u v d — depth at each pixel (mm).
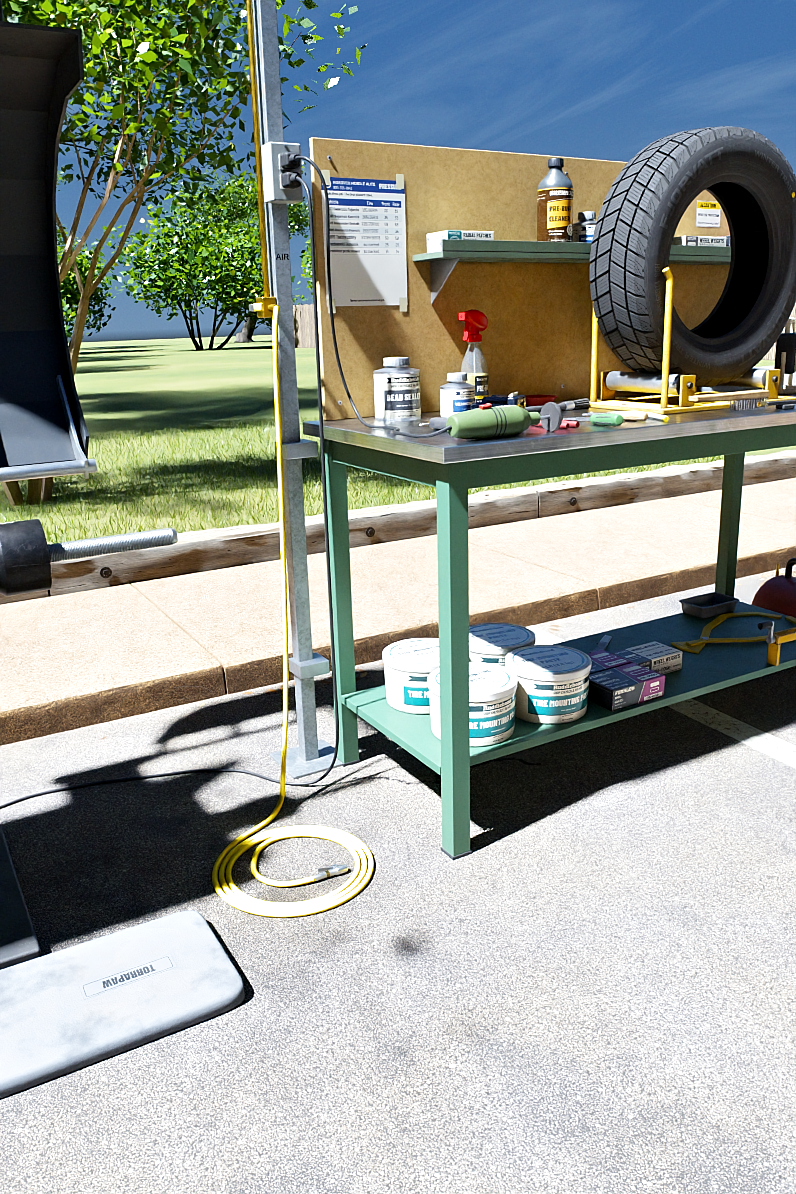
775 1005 1515
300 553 2258
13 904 1789
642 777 2288
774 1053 1415
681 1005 1524
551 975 1606
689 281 2661
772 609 3008
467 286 2298
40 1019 1488
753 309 2294
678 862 1927
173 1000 1526
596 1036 1464
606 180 2433
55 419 2232
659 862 1930
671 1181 1208
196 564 3936
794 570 4067
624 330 2156
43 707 2614
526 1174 1227
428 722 2162
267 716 2712
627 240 2048
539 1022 1498
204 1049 1461
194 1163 1257
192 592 3640
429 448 1713
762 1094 1340
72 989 1556
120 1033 1455
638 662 2356
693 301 2687
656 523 4600
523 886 1864
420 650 2264
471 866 1938
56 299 2201
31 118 1958
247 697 2855
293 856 1993
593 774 2312
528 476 1835
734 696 2753
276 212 2030
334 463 2174
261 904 1818
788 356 2544
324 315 2128
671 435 1949
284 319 2097
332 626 2160
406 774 2341
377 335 2207
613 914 1766
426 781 2303
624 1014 1509
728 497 2908
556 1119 1312
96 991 1550
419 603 3413
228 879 1896
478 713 2000
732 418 2031
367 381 2222
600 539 4304
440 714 1905
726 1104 1326
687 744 2456
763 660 2480
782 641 2422
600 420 1921
